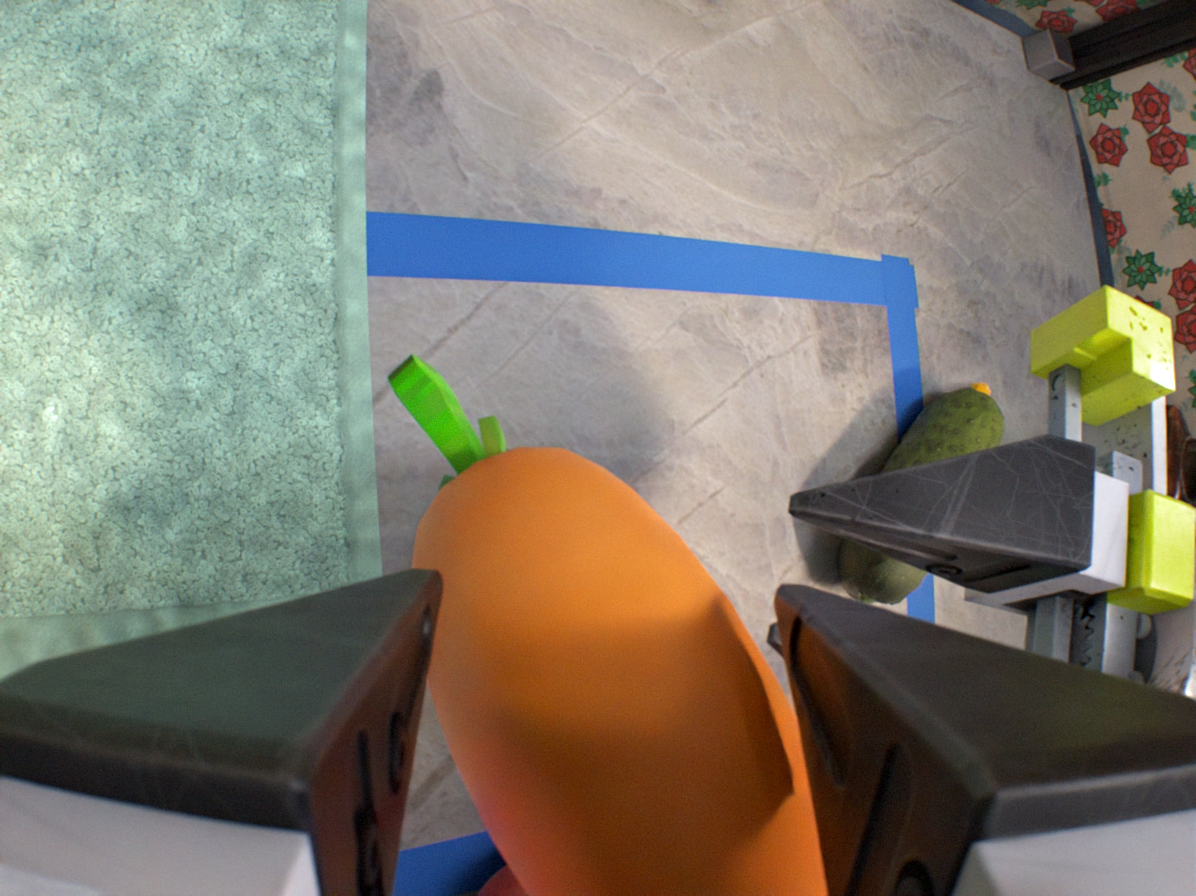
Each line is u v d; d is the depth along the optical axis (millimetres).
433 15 334
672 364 381
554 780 90
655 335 377
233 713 55
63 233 254
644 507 124
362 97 312
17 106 245
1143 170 576
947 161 503
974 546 159
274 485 286
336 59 307
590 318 361
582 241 362
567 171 361
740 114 415
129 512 260
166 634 71
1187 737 53
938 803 56
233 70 286
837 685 81
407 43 327
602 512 115
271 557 284
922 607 457
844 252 445
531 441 343
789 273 422
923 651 79
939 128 503
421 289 324
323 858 52
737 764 88
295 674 65
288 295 293
